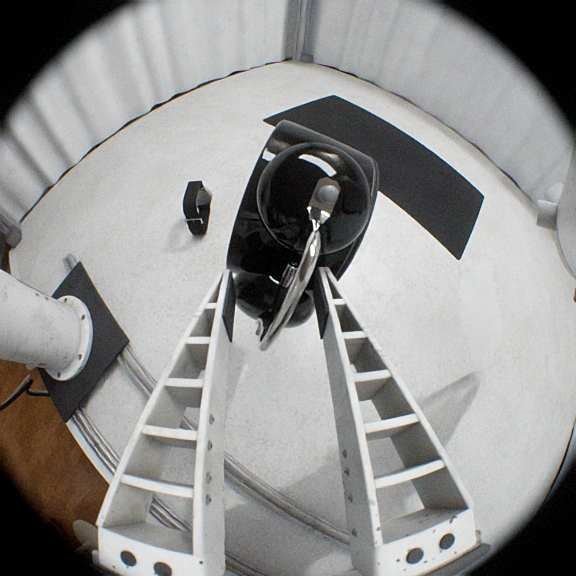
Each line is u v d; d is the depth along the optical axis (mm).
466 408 267
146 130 436
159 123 446
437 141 491
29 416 858
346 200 72
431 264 343
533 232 420
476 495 211
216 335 69
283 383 274
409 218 372
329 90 538
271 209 74
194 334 72
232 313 92
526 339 309
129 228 335
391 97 571
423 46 373
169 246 326
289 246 81
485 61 267
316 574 172
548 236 432
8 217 276
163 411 57
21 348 137
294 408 264
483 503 202
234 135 423
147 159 394
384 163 416
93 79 268
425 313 314
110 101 361
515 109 321
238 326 294
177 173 379
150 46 305
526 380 281
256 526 205
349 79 598
